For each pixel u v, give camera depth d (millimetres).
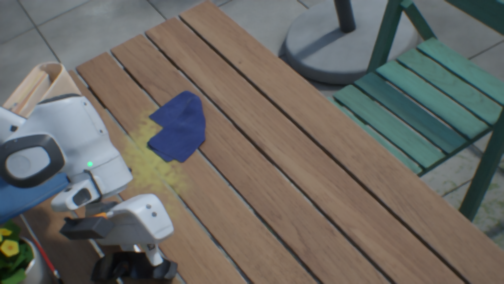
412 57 2011
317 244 1351
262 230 1393
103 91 1718
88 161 1291
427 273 1270
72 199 1271
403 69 1989
